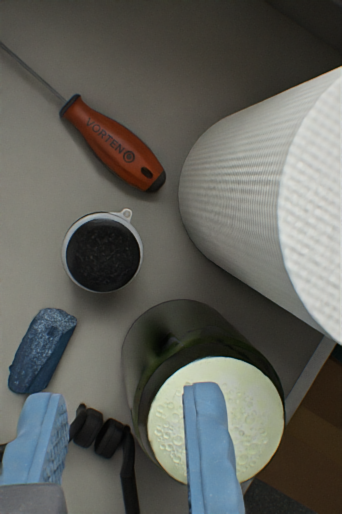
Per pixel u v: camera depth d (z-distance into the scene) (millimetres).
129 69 415
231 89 425
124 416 445
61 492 140
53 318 415
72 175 419
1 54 403
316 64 430
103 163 403
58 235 423
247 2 419
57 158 416
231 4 418
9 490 140
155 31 414
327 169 209
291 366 456
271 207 215
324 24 402
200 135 426
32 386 418
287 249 211
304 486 946
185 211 405
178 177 428
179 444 305
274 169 217
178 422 304
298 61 428
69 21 406
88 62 411
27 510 134
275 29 424
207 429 206
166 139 424
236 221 268
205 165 346
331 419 936
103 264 378
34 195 417
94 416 424
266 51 425
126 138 397
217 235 318
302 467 941
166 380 307
